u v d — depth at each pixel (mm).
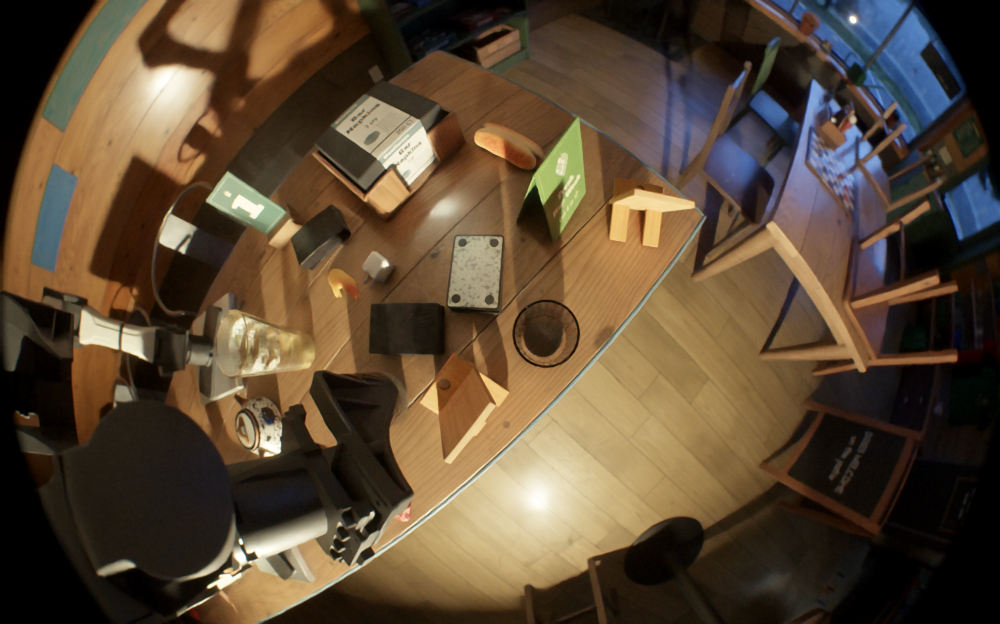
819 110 735
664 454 1236
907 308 1019
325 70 1116
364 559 136
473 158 436
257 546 73
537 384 363
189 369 430
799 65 1149
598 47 1801
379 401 197
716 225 1430
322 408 151
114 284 589
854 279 557
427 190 432
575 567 1150
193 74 498
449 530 1256
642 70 1714
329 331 404
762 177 994
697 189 1482
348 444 127
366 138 350
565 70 1754
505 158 409
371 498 117
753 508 1073
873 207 608
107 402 608
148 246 768
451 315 390
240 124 933
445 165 438
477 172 430
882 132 713
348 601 1156
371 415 178
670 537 1104
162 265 918
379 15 915
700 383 1284
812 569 762
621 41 1810
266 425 339
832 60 743
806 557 832
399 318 364
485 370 372
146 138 461
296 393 391
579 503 1233
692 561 1049
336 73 1186
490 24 1331
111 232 474
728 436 1204
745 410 1218
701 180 1492
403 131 344
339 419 141
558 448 1302
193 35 347
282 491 101
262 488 93
